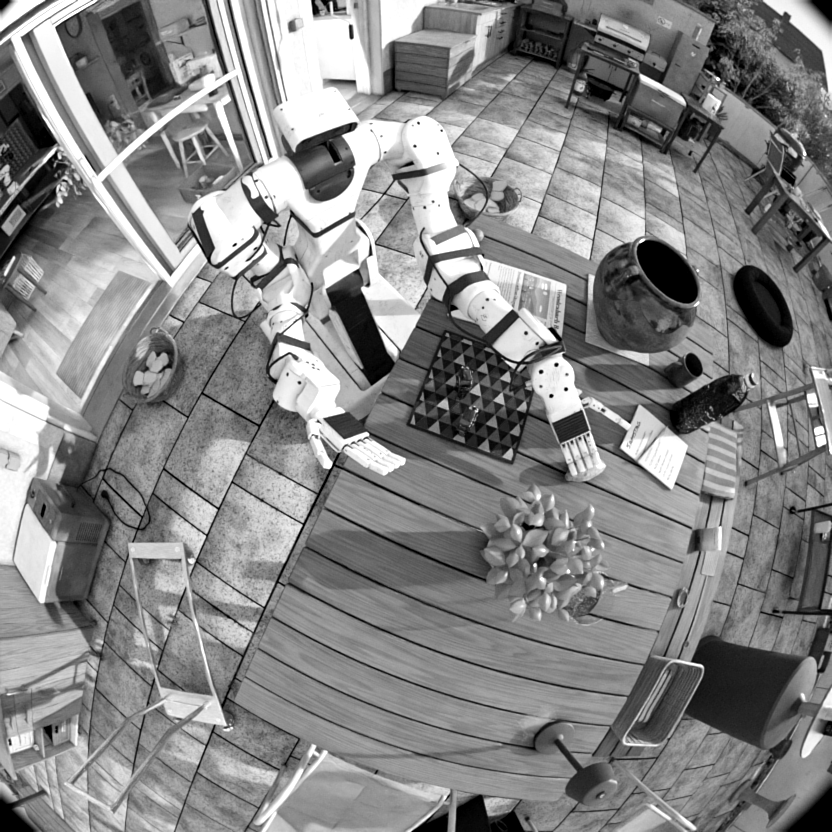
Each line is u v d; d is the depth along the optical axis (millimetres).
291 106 437
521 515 539
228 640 1288
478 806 920
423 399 877
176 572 1377
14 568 925
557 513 593
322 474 1554
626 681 640
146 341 1623
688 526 775
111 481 1500
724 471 1062
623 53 2526
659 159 2541
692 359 853
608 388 898
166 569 1377
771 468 1543
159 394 1520
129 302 1858
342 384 1279
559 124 2574
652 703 795
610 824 803
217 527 1461
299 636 697
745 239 2253
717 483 1054
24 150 1857
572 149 2416
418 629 711
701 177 2545
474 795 1014
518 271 1004
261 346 1748
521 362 616
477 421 862
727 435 1111
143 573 1358
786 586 1267
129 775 831
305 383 674
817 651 926
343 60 2438
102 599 1278
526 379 897
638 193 2267
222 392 1668
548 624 709
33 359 1744
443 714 636
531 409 876
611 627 697
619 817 819
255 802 931
